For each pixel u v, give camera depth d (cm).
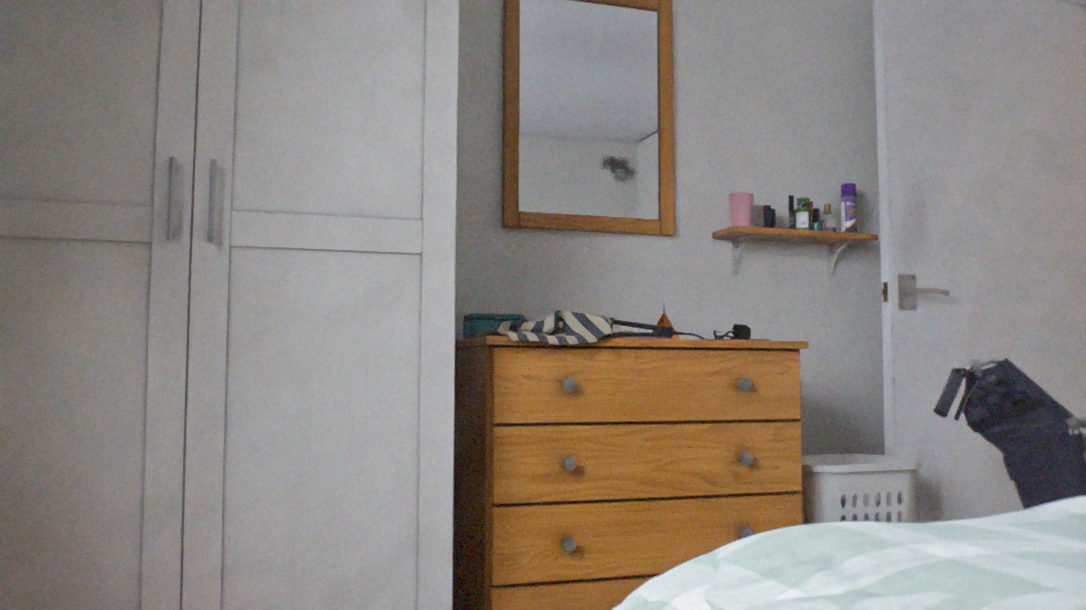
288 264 184.4
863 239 281.9
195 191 179.5
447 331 192.8
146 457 173.3
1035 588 53.3
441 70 196.4
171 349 176.1
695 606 63.2
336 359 185.9
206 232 179.6
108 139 175.7
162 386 175.1
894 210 277.9
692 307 277.0
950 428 278.6
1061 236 297.7
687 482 223.2
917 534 68.5
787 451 232.2
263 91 185.3
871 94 302.6
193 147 179.9
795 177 291.3
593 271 268.1
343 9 191.4
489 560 208.9
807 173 292.8
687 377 225.1
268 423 181.1
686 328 275.9
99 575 169.8
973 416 227.5
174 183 175.2
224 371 178.8
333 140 188.9
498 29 264.5
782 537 70.0
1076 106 303.9
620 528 217.1
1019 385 222.2
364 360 187.6
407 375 190.1
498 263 259.6
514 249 261.3
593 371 217.8
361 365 187.4
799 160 292.2
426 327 191.5
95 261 173.5
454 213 195.0
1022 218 293.1
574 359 216.6
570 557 212.8
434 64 196.0
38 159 171.6
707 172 281.8
